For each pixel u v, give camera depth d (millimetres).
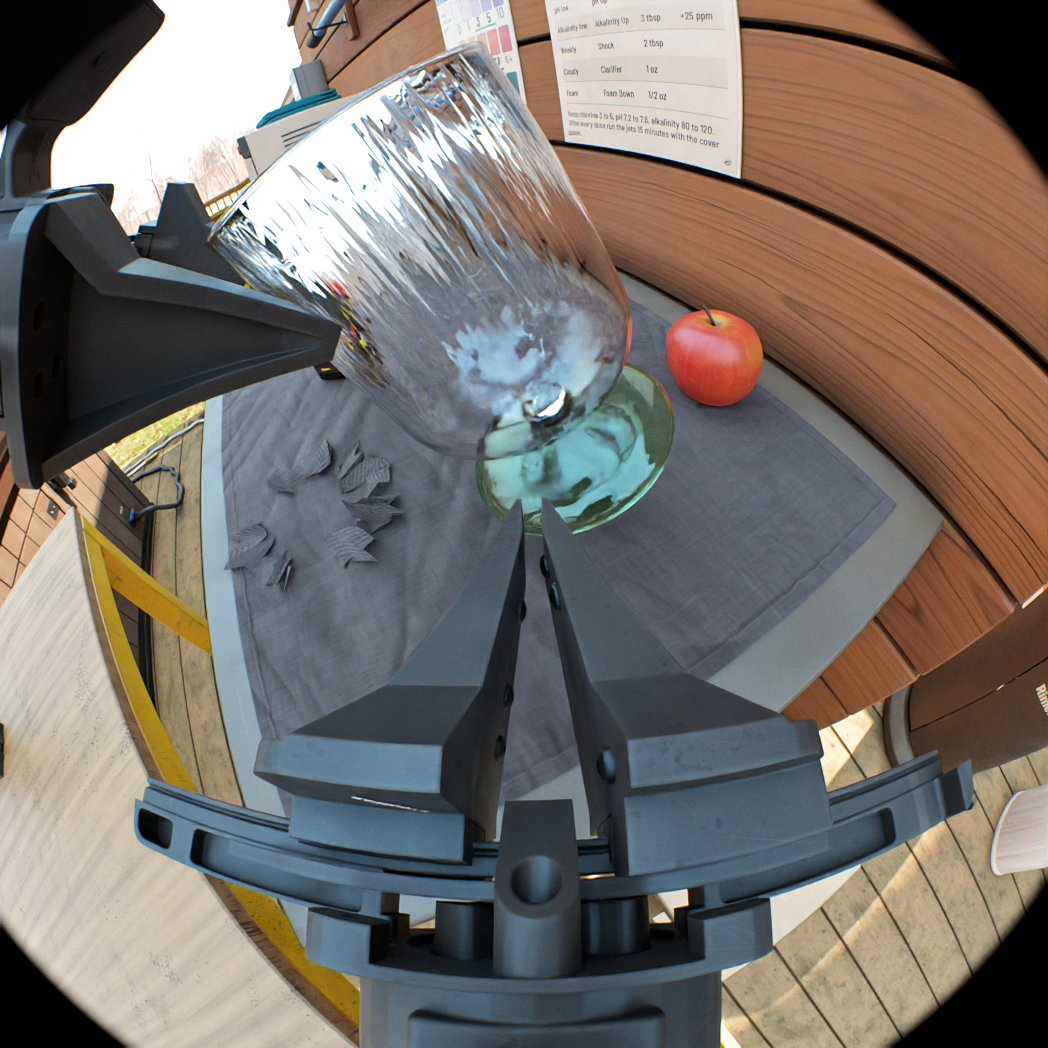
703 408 292
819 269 234
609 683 69
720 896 50
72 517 325
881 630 324
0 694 209
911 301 179
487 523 260
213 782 996
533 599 229
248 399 390
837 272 222
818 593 205
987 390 152
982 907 364
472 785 67
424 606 235
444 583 242
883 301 200
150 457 1947
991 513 178
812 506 235
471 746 65
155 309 72
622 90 263
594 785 79
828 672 418
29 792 157
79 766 174
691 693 60
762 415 282
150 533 1606
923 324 179
